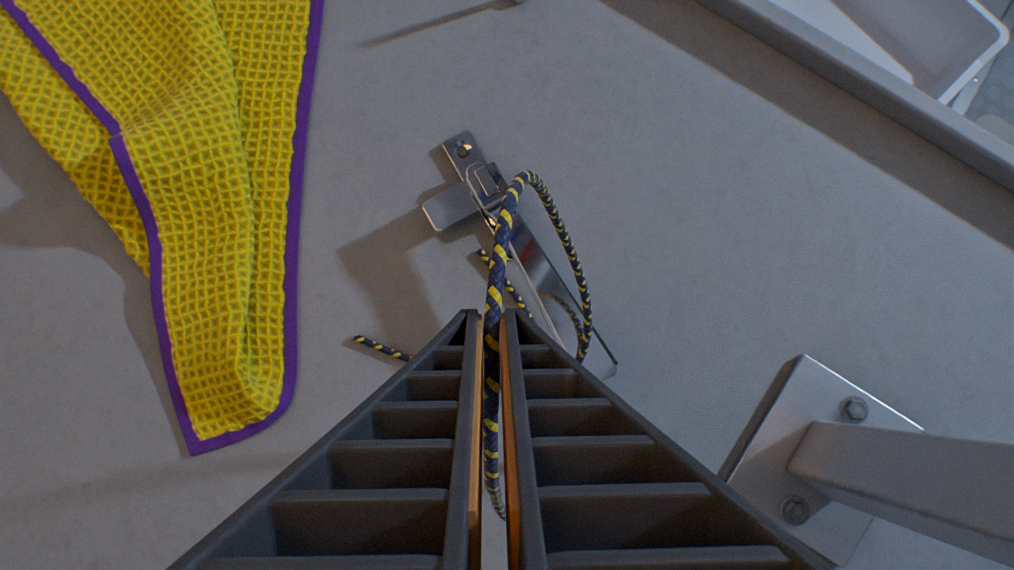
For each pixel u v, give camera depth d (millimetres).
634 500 90
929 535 267
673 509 90
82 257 389
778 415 367
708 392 375
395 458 103
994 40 1139
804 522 361
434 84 397
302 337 382
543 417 117
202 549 78
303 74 396
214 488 373
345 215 389
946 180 387
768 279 382
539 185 224
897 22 1261
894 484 261
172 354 375
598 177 390
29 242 390
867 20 1299
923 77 1285
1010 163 367
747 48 397
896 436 279
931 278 380
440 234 387
